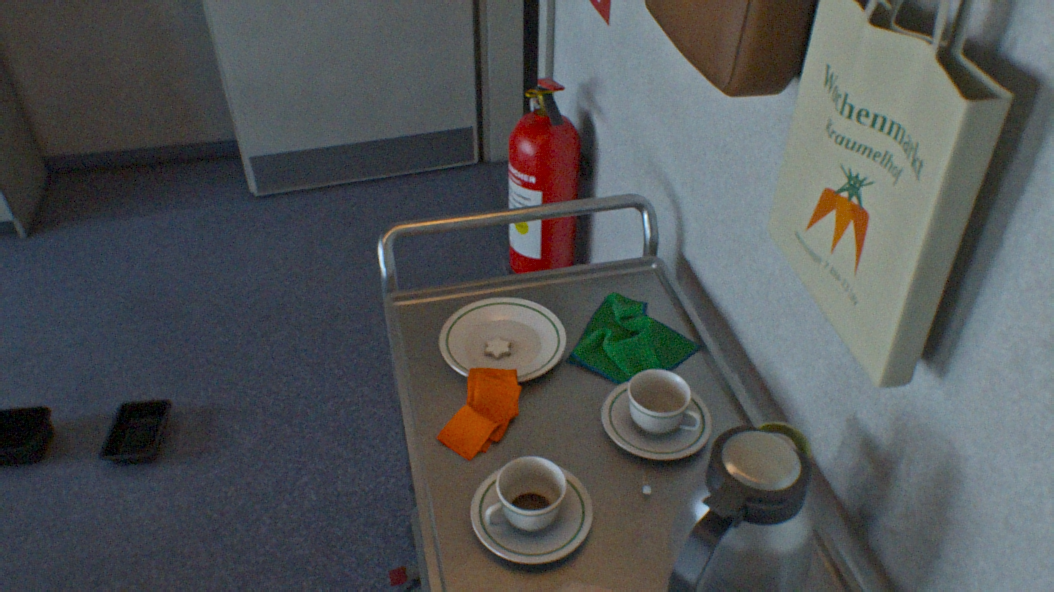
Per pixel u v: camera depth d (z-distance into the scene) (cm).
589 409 120.7
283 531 205.8
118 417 227.1
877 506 100.7
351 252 291.1
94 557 201.1
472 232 300.5
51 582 196.4
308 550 201.8
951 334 83.6
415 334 132.6
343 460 222.1
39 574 198.0
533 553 101.0
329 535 204.9
